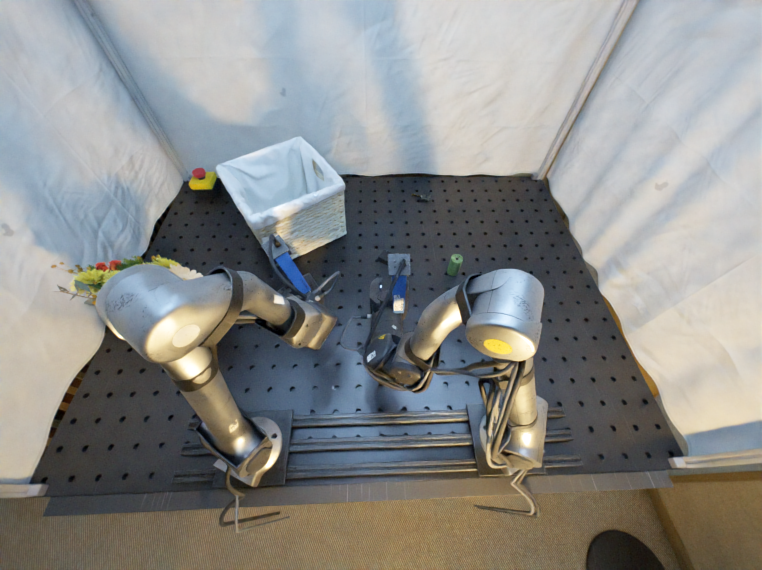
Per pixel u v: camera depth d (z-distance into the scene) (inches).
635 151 30.01
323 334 21.41
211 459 24.51
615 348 30.69
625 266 31.12
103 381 27.73
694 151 24.73
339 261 36.09
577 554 45.72
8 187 22.74
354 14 30.09
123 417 26.25
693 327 24.80
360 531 46.64
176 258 35.78
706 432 24.45
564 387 28.38
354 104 37.11
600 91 34.50
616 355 30.27
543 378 28.81
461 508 48.52
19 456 22.89
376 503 48.63
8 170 22.89
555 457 24.44
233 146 40.84
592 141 36.02
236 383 27.90
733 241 22.05
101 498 23.03
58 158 26.33
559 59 33.79
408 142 41.63
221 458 19.74
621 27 30.65
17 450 22.79
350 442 24.83
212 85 34.77
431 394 27.75
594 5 30.28
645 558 45.01
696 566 43.11
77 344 27.47
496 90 36.21
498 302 11.42
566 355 30.15
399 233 38.84
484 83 35.50
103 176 31.08
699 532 42.61
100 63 30.47
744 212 21.44
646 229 29.22
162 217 63.49
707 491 41.47
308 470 23.68
